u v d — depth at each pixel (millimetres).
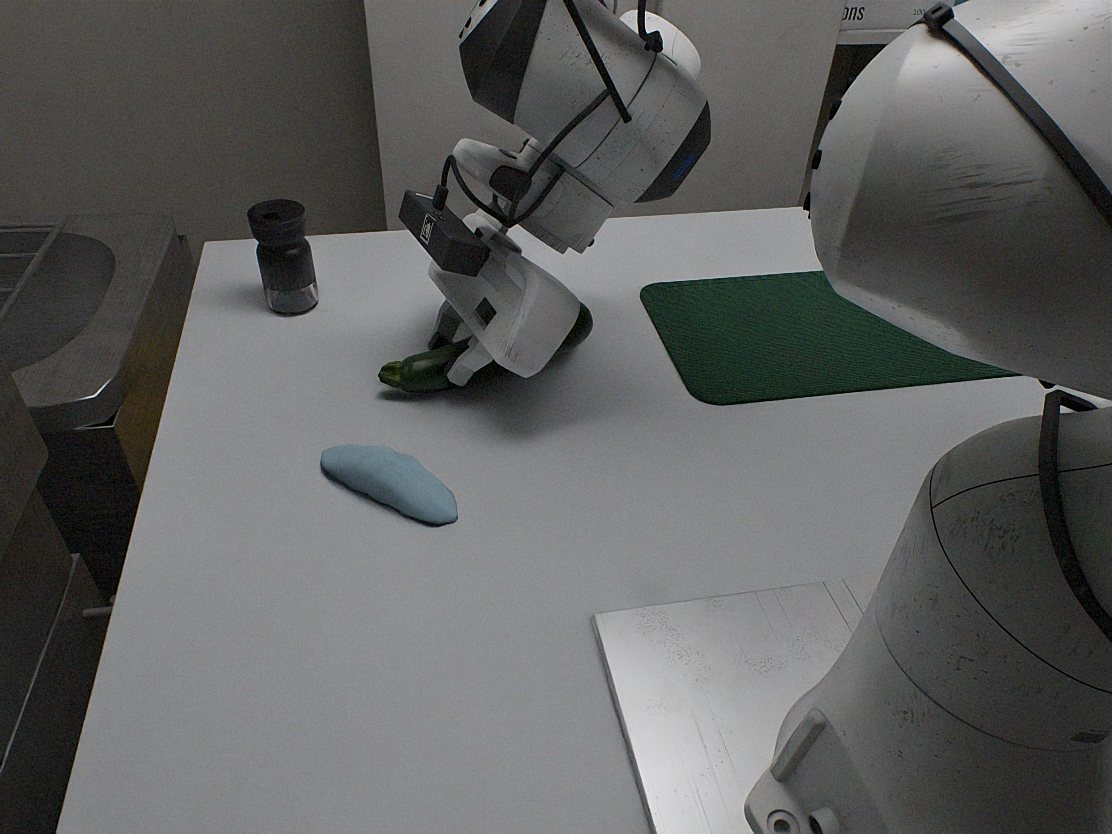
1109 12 222
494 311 662
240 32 1347
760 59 1081
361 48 1390
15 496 761
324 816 449
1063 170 220
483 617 552
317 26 1358
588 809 456
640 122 548
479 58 536
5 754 750
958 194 235
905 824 363
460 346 722
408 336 800
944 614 325
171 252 1266
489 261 703
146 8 1305
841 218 261
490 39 526
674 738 480
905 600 348
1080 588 278
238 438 679
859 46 1501
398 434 690
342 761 472
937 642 333
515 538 606
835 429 714
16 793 761
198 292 847
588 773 472
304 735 484
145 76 1367
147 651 523
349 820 447
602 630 536
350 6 1347
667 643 530
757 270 922
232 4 1320
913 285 256
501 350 633
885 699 371
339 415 706
